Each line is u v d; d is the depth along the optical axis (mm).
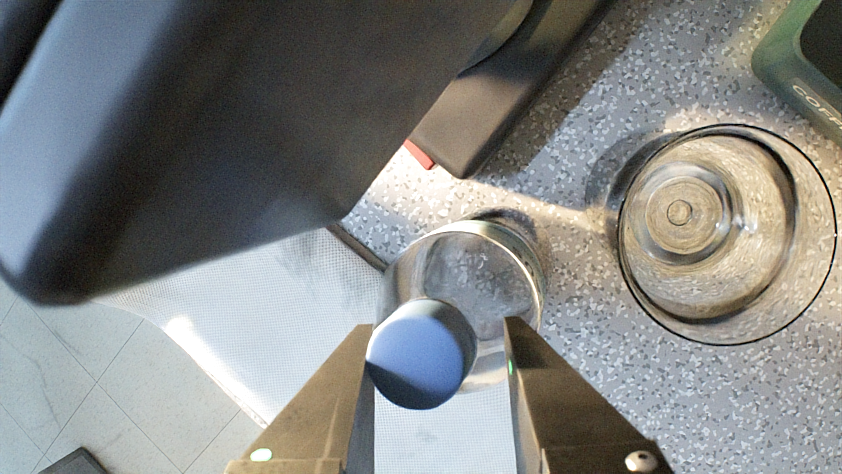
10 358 1554
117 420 1497
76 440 1534
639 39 349
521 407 167
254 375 409
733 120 343
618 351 371
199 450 1454
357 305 383
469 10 107
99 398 1501
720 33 339
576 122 362
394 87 103
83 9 53
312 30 64
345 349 191
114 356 1476
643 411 371
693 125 348
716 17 338
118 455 1509
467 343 185
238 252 97
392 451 399
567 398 157
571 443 139
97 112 54
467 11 106
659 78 349
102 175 55
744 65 338
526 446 159
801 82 286
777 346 350
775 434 355
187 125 57
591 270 369
